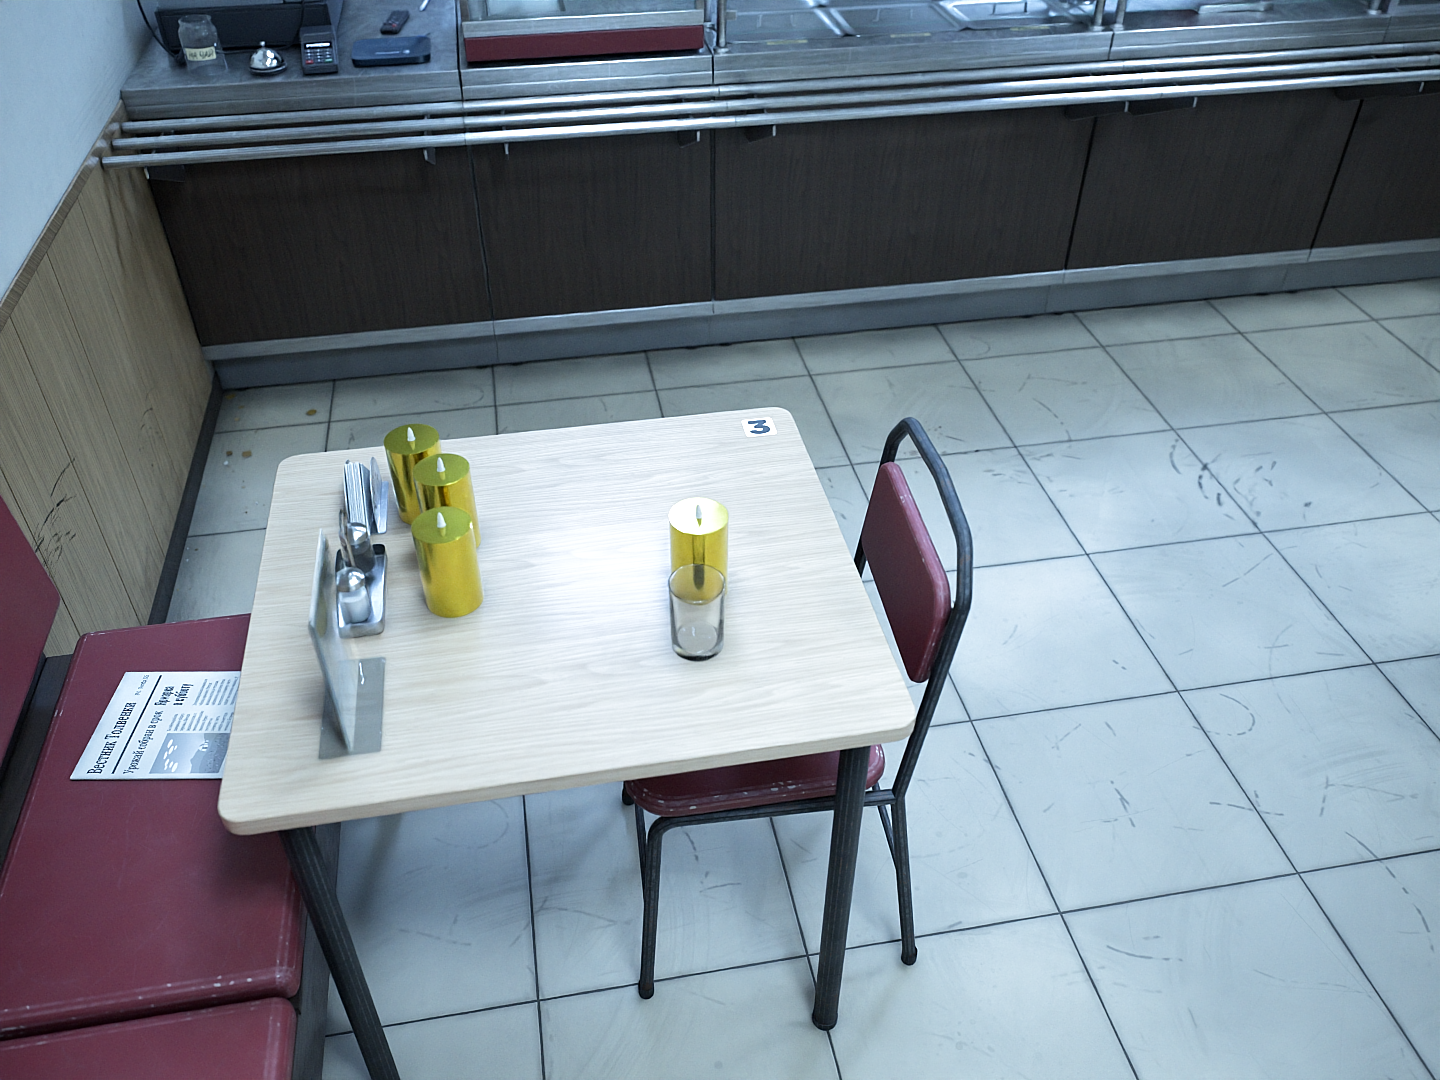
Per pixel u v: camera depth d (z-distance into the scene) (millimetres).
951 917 2042
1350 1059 1848
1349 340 3571
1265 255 3601
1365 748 2335
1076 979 1952
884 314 3575
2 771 1750
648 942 1832
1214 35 3132
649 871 1728
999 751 2329
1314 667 2507
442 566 1475
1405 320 3666
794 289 3385
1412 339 3576
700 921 2036
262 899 1524
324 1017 1823
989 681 2476
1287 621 2617
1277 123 3331
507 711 1406
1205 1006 1916
